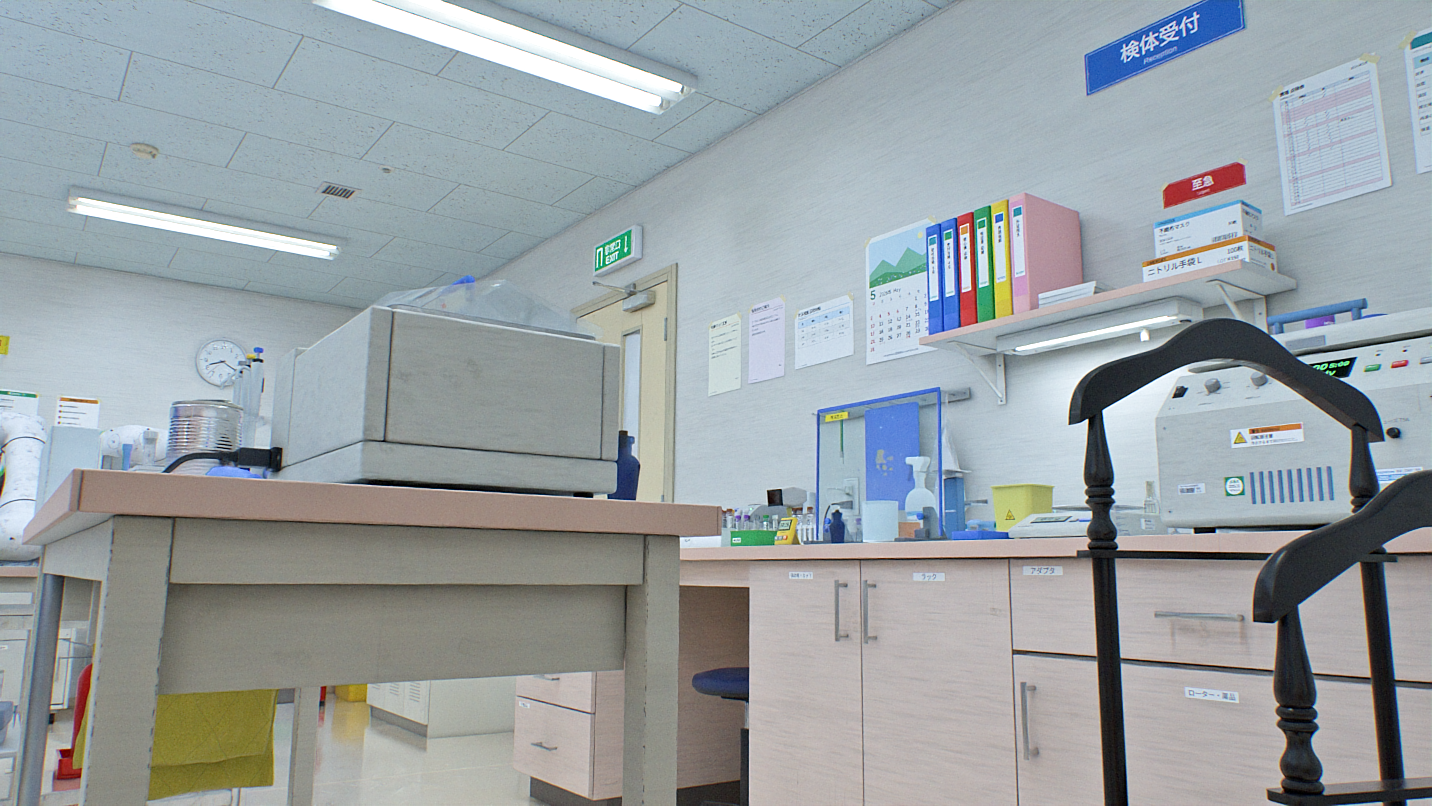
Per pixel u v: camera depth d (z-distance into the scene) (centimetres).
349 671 84.3
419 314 88.0
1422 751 130.8
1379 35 206.6
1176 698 158.6
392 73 354.1
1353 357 150.4
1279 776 144.8
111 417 580.2
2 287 557.1
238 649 79.6
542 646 94.9
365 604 85.8
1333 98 212.8
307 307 653.9
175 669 76.8
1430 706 130.6
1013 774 181.8
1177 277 211.3
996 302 251.2
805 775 226.7
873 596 215.3
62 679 498.6
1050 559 180.3
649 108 370.0
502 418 91.3
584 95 369.3
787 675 235.4
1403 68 202.3
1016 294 246.4
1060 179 268.0
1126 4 256.9
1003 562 188.6
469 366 90.0
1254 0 229.3
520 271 555.3
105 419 578.3
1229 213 210.4
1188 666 159.4
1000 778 184.0
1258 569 150.4
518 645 93.5
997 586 189.1
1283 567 88.8
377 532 83.8
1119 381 117.2
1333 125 212.2
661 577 99.0
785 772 232.3
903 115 319.9
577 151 418.6
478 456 89.4
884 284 318.7
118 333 587.9
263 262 574.0
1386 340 150.8
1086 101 263.8
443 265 576.8
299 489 77.3
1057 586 178.5
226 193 468.7
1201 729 154.8
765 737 239.5
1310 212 214.3
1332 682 140.5
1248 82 228.5
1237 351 123.1
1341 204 209.3
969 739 190.6
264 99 374.4
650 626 97.6
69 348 572.3
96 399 576.8
